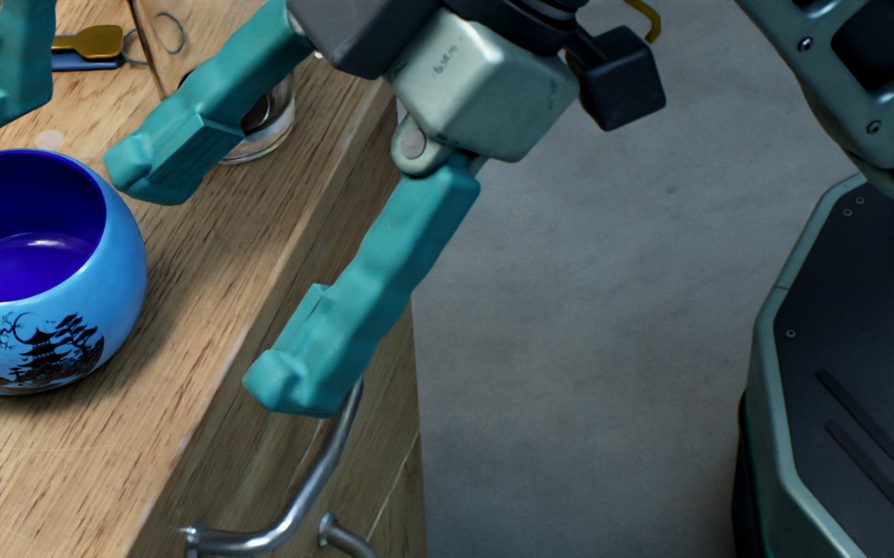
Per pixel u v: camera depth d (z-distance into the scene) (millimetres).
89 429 958
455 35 645
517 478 1779
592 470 1771
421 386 1853
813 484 1422
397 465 1348
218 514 1070
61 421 963
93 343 944
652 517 1733
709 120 1989
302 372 688
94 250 936
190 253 1012
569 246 1922
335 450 1061
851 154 783
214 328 982
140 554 930
